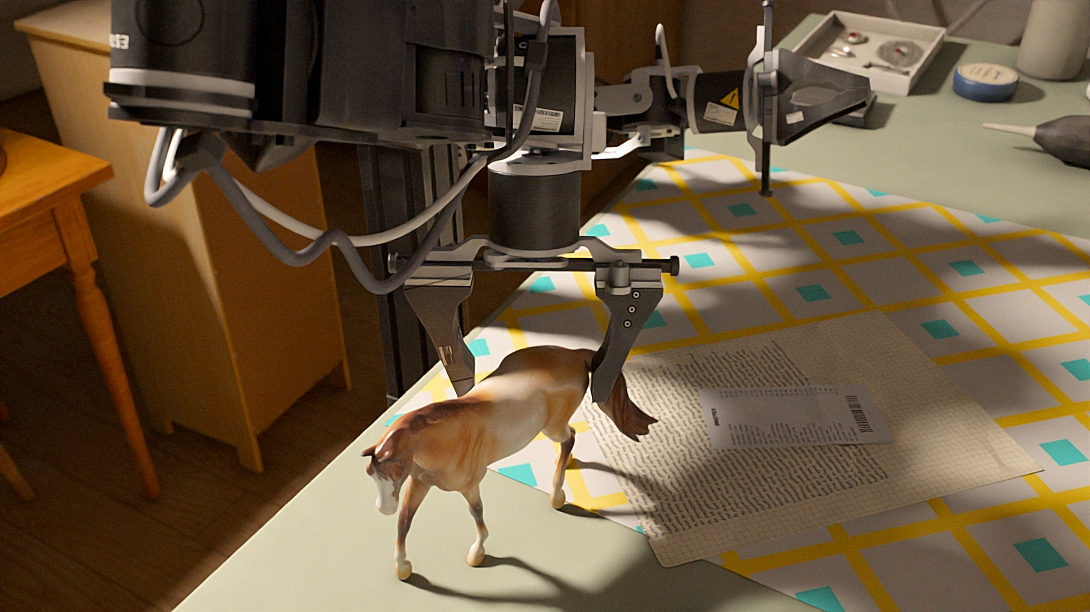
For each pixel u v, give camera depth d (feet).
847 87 2.858
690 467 2.371
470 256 1.999
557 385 2.016
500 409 1.977
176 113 1.300
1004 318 2.864
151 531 6.117
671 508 2.265
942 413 2.524
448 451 1.896
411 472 1.976
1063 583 2.094
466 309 3.058
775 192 3.484
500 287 8.278
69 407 7.067
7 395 7.180
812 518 2.240
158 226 5.618
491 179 1.921
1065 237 3.225
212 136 1.317
